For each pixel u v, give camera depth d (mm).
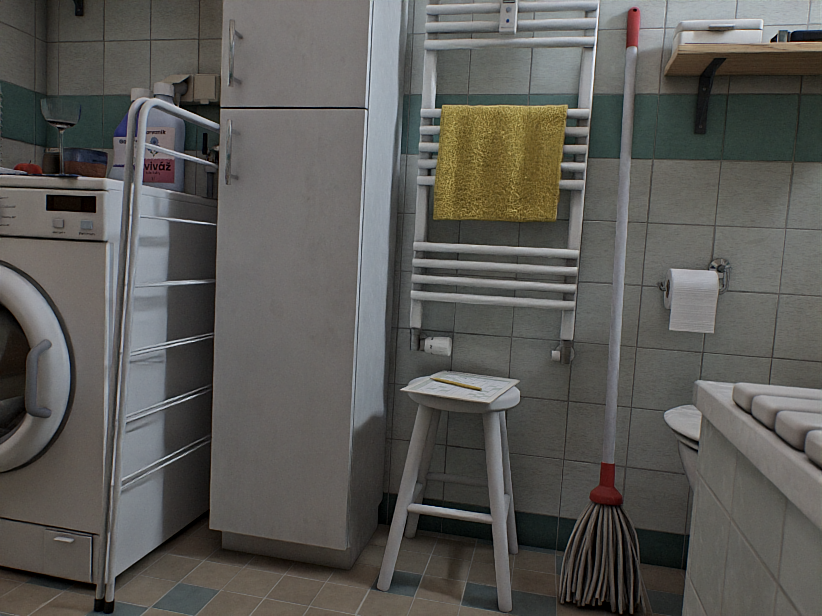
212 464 1423
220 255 1379
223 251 1377
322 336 1341
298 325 1351
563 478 1564
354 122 1290
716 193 1438
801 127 1390
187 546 1497
